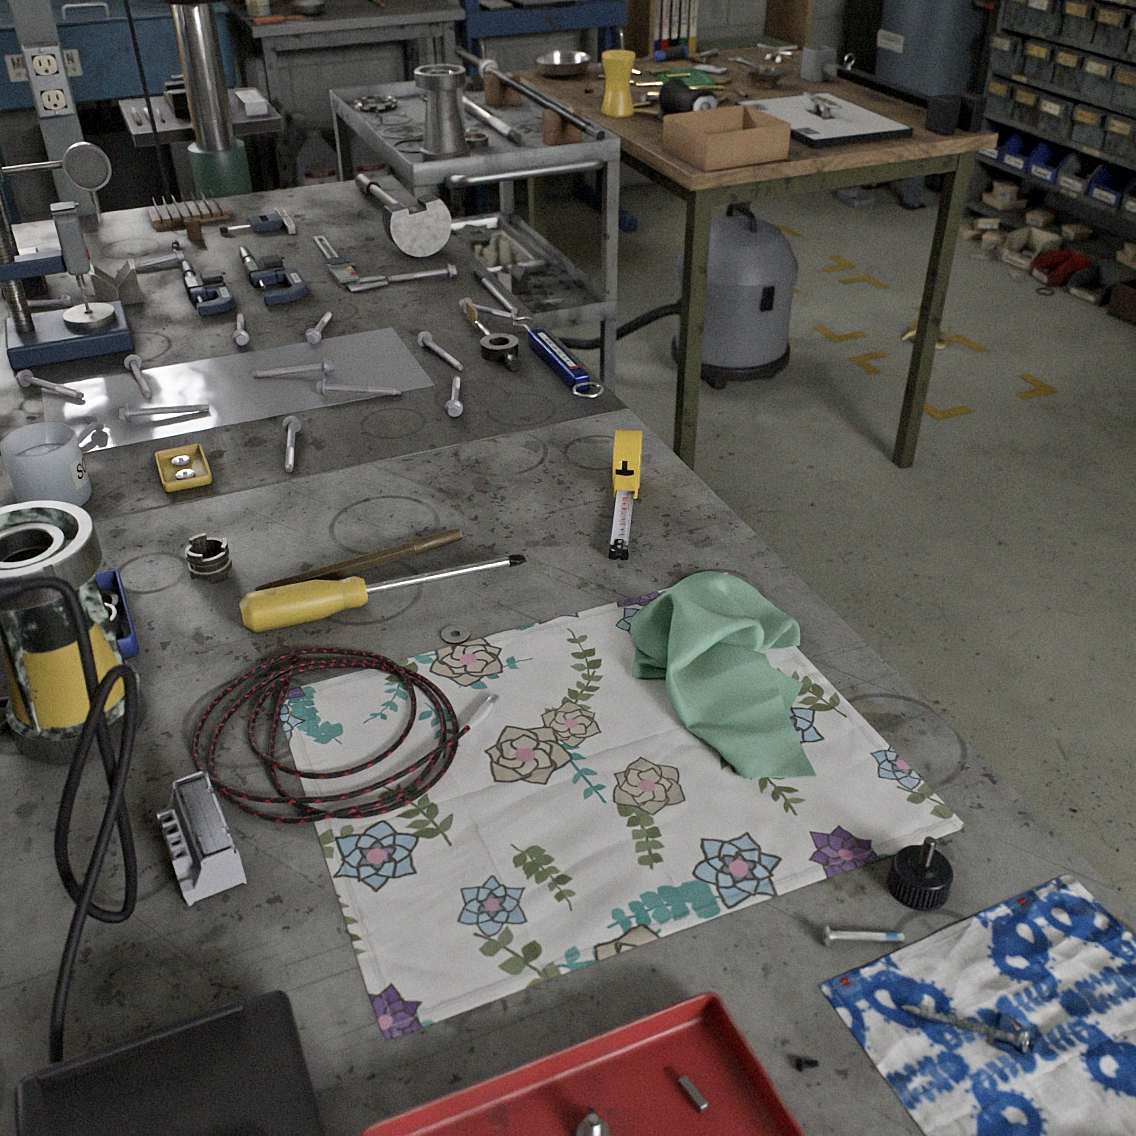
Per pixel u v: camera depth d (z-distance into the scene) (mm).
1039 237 4170
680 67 3001
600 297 2606
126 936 734
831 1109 638
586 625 994
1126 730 2166
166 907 753
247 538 1109
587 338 3635
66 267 1398
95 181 1558
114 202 3669
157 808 824
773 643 961
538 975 709
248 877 773
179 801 788
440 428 1288
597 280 4037
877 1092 646
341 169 2769
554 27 4065
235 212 1906
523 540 1103
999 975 704
